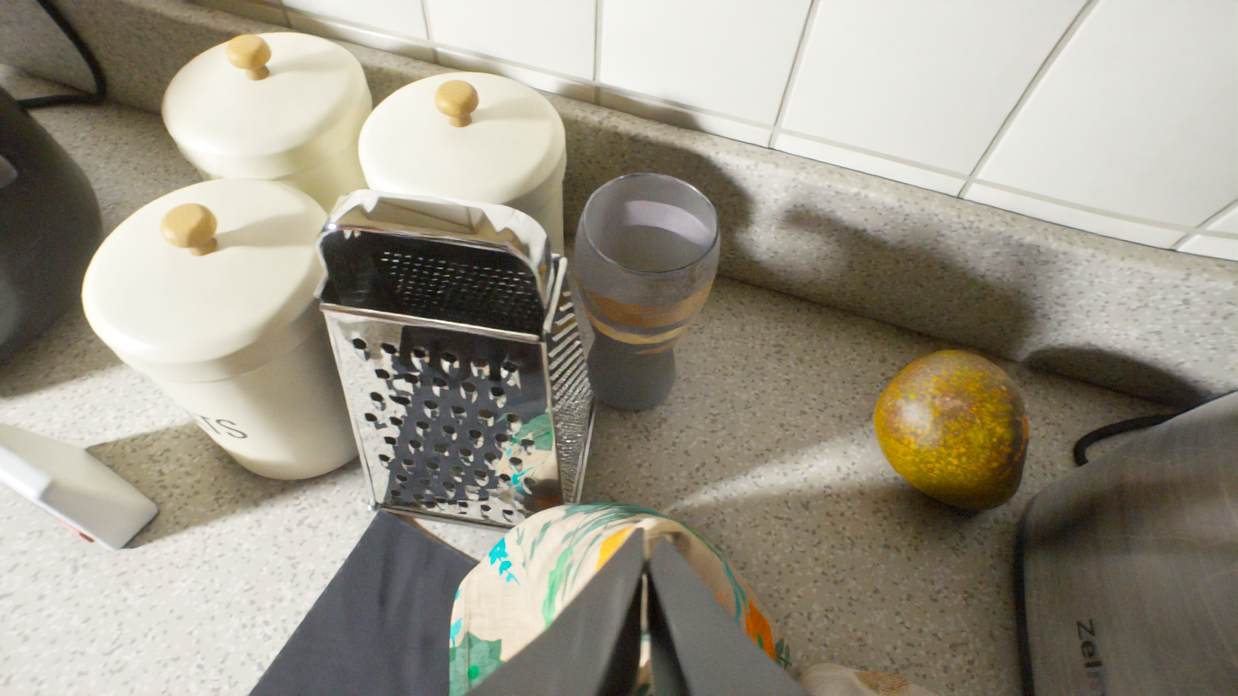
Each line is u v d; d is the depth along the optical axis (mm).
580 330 431
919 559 357
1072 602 297
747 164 377
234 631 325
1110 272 351
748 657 80
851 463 386
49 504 296
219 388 282
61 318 422
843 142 368
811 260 417
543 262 230
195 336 260
